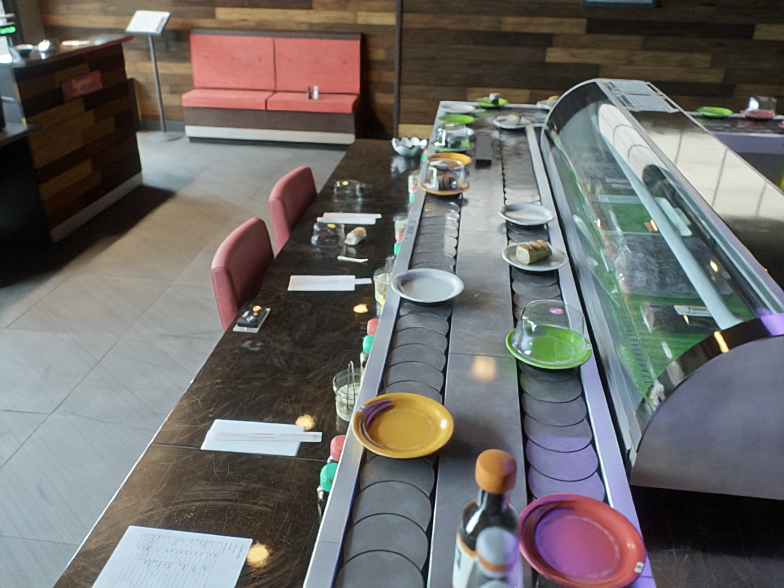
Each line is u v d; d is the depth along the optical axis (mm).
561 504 847
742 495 948
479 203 1896
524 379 1134
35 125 3778
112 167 4774
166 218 4611
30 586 1975
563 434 1008
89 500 2283
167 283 3737
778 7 4533
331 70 6131
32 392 2818
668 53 4749
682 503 1016
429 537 840
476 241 1652
